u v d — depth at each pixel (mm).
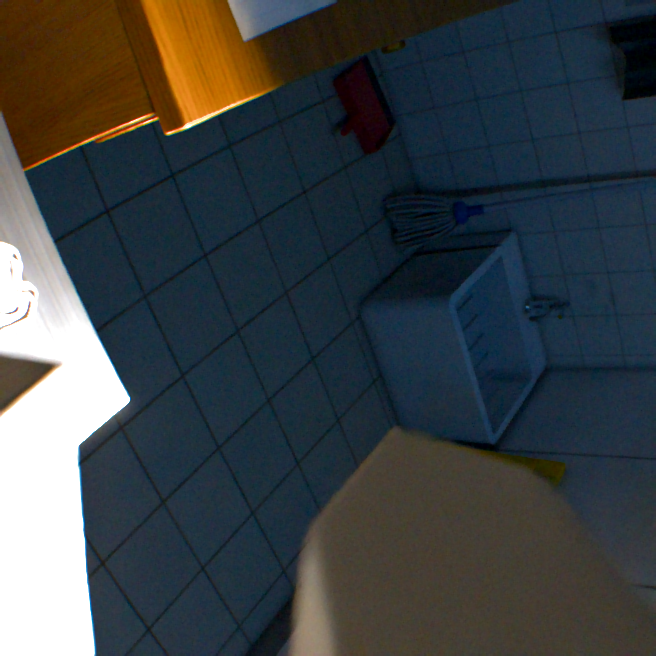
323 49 665
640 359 2452
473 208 2199
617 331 2430
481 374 2603
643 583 1679
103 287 1440
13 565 55
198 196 1649
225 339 1751
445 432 2321
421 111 2268
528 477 64
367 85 2175
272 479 1902
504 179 2288
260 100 1799
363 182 2191
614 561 53
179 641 1631
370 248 2235
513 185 2287
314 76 1973
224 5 552
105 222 1433
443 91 2196
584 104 2037
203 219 1668
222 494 1752
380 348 2237
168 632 1604
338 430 2132
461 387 2182
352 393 2184
